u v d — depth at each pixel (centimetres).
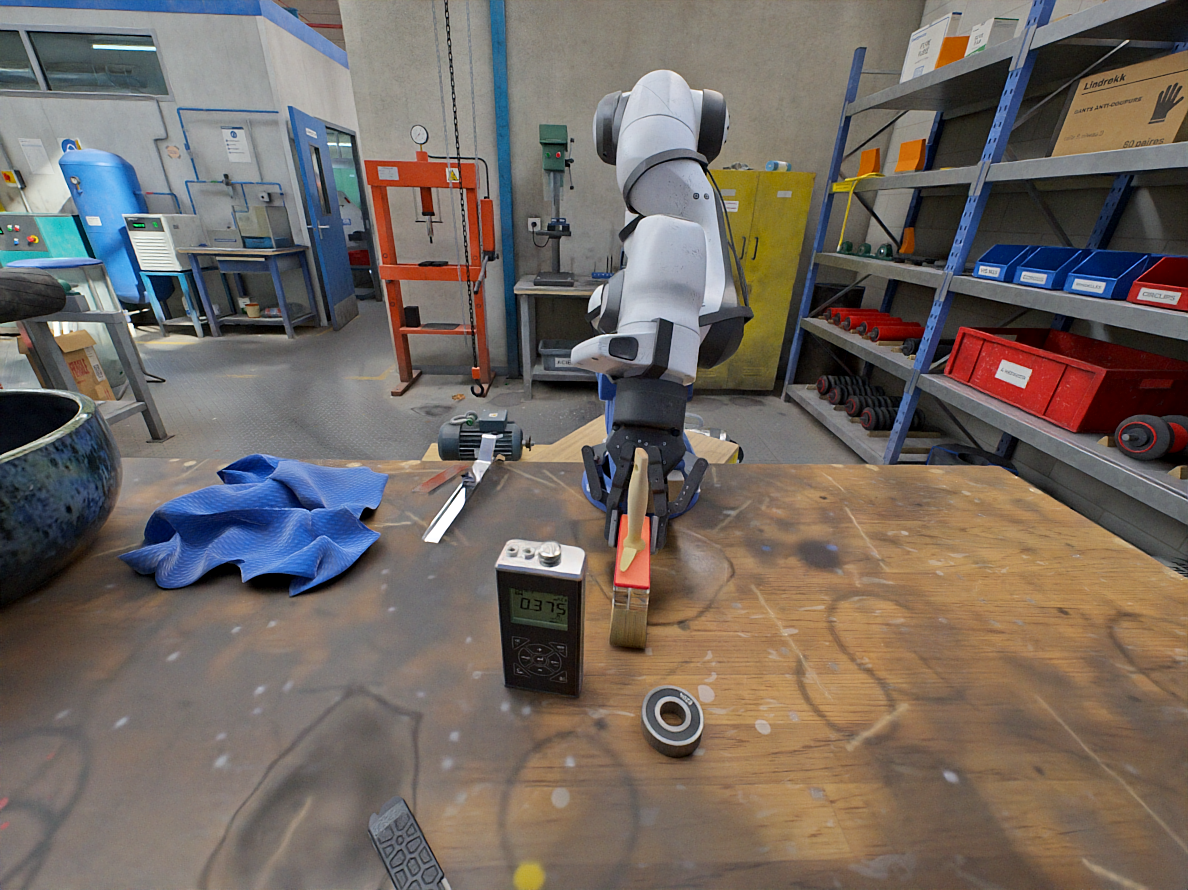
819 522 60.3
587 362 46.3
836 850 29.0
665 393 45.8
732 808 30.9
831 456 266.5
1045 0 154.1
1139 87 140.2
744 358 337.0
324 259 472.1
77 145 409.7
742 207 295.1
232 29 412.4
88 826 29.2
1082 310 141.5
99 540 53.7
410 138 310.9
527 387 326.4
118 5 403.4
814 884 27.5
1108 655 42.7
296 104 460.4
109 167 417.3
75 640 41.4
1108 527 186.1
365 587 48.1
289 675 38.9
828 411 291.5
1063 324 200.5
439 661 40.4
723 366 339.1
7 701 36.3
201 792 31.0
